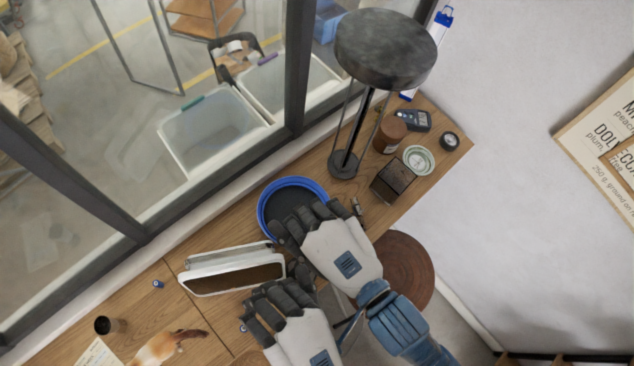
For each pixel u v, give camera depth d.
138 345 0.631
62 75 2.161
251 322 0.437
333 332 1.618
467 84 0.856
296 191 0.812
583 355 0.998
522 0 0.579
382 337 0.468
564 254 0.882
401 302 0.490
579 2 0.481
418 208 1.466
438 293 1.741
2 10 2.094
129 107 2.074
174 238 0.710
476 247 1.267
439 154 0.900
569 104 0.632
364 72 0.430
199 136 1.575
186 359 0.632
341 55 0.443
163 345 0.534
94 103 2.069
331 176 0.841
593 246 0.768
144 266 0.689
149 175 1.883
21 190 1.751
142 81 2.142
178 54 2.304
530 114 0.741
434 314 1.691
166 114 2.071
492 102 0.821
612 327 0.825
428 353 0.585
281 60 1.581
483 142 0.934
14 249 1.593
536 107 0.714
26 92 1.905
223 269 0.567
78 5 2.536
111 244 0.688
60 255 1.623
